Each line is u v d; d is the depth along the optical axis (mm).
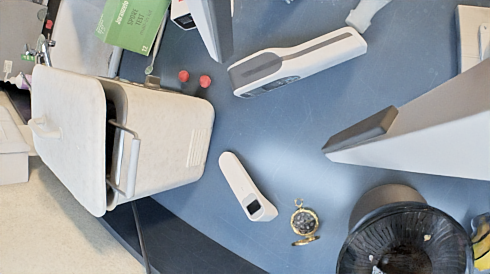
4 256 241
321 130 367
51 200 414
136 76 579
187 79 482
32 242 294
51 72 306
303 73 337
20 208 348
